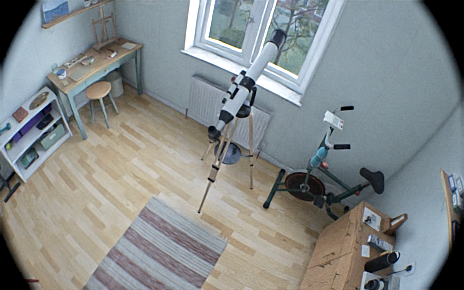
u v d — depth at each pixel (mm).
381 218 1254
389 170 1655
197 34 1963
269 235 1886
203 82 2040
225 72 1946
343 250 1199
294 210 2093
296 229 1965
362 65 1273
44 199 1554
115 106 2312
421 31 828
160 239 1673
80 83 1644
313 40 1514
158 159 2162
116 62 1992
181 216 1845
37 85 1561
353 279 955
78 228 1520
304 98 1721
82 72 1680
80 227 1532
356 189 1618
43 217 1445
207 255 1672
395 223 1119
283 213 2053
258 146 2365
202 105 2257
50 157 1846
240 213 1977
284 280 1628
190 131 2472
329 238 1524
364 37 1133
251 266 1677
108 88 2021
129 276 1405
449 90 904
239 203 2040
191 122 2561
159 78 2432
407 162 1489
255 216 1984
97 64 1818
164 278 1471
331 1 1212
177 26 1825
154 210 1821
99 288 1256
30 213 1406
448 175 777
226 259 1683
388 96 1289
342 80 1439
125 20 2044
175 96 2502
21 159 1591
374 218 1203
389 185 1660
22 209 1387
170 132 2408
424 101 1108
